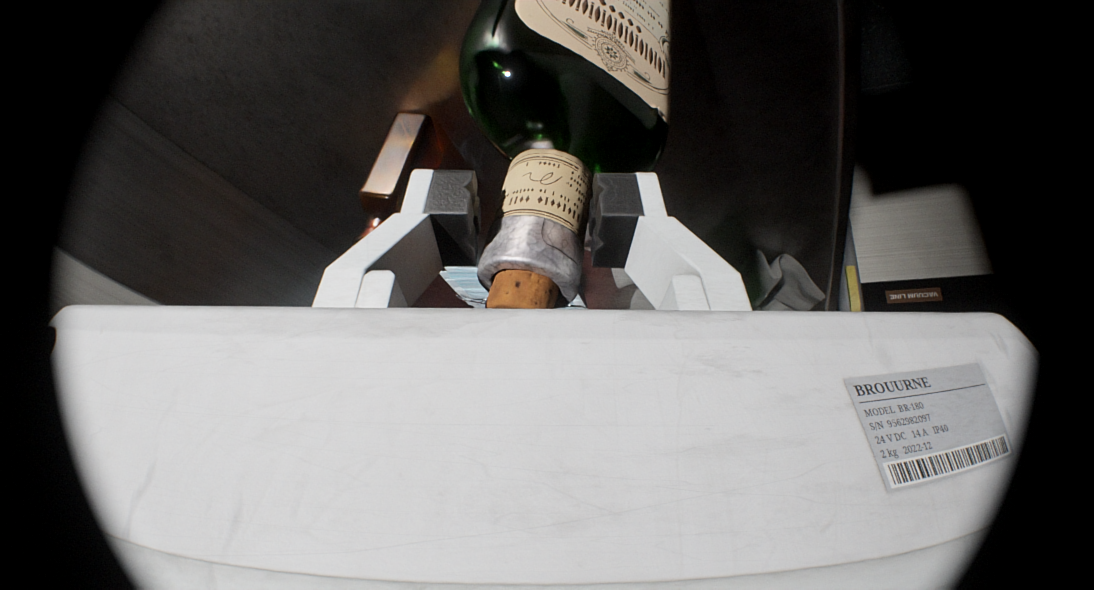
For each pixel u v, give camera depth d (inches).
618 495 2.03
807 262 16.46
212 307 2.63
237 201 18.53
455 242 3.89
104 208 13.74
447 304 26.92
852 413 2.27
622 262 4.13
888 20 35.42
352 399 2.26
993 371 2.42
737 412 2.27
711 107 11.16
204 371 2.31
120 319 2.50
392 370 2.36
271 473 2.02
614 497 2.02
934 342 2.54
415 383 2.32
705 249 3.38
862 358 2.47
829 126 10.83
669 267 3.53
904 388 2.34
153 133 15.30
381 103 12.99
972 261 31.22
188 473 1.99
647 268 3.83
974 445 2.14
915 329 2.61
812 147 11.58
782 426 2.23
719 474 2.09
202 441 2.09
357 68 11.86
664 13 6.24
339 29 10.73
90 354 2.32
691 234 3.49
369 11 10.16
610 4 5.36
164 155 15.75
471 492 2.02
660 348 2.48
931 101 38.32
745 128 11.53
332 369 2.35
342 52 11.40
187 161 16.59
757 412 2.27
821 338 2.54
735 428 2.22
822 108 10.40
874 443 2.16
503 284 3.91
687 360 2.44
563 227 3.99
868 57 39.58
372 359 2.39
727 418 2.25
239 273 18.53
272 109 13.80
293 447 2.10
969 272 31.05
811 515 1.97
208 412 2.18
